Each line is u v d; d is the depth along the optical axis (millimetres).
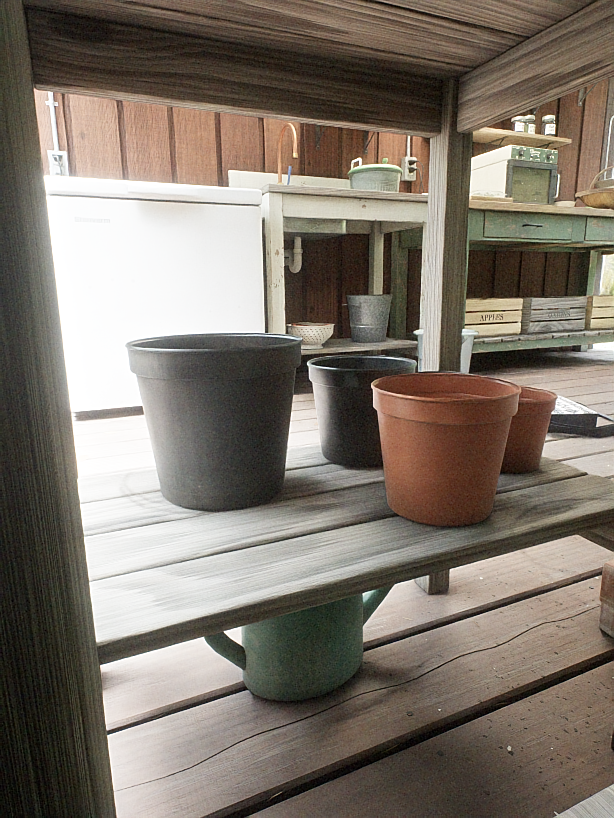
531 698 598
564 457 1436
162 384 434
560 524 437
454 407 390
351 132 2790
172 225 1883
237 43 550
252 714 581
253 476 466
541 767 512
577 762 517
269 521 444
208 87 545
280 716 578
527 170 2947
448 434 400
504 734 550
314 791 491
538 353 3651
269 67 566
